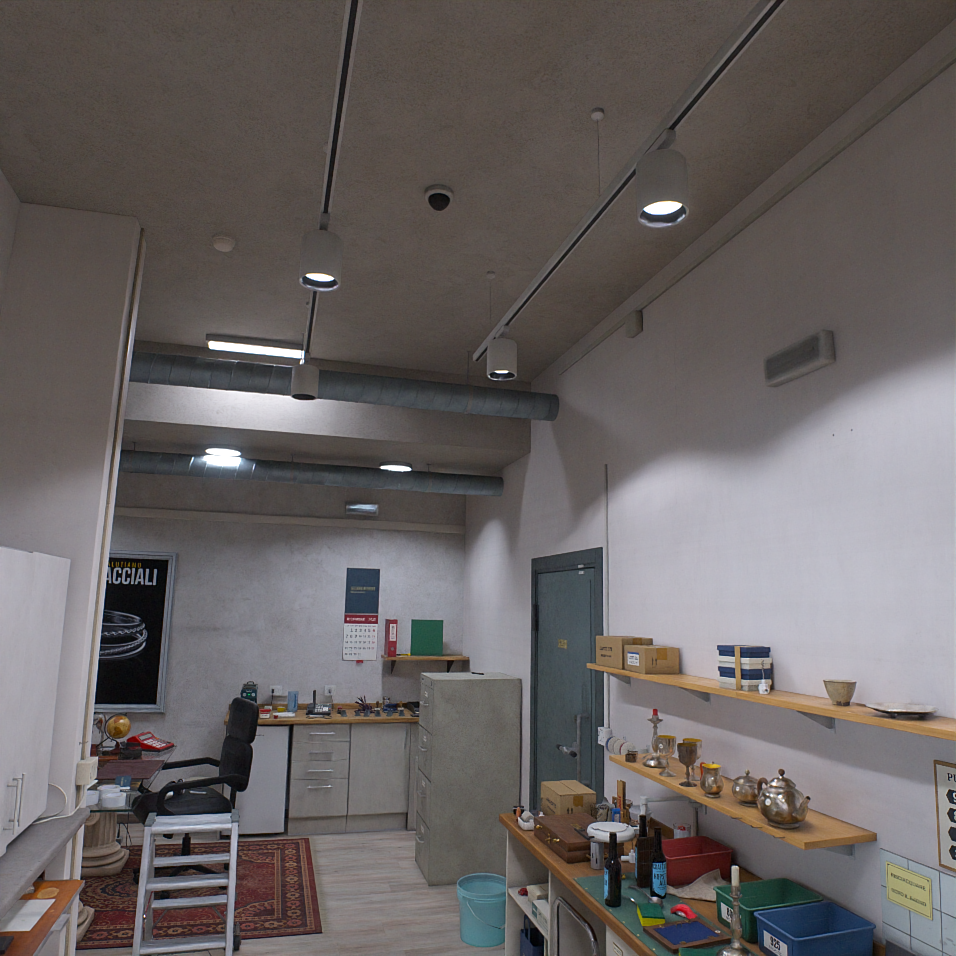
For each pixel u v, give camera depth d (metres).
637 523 3.440
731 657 2.414
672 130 1.808
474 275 3.481
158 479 5.983
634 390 3.565
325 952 3.531
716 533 2.802
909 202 1.976
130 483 5.914
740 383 2.715
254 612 6.016
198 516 5.997
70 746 2.566
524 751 4.721
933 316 1.881
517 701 4.813
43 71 2.113
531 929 3.174
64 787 2.537
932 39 1.912
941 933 1.694
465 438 4.910
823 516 2.241
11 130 2.391
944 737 1.564
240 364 4.050
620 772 3.416
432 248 3.221
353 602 6.258
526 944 3.072
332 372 4.202
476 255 3.279
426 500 6.607
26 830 2.329
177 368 3.934
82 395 2.790
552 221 2.970
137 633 5.724
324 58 2.076
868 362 2.099
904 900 1.808
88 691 2.695
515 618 5.095
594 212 2.221
